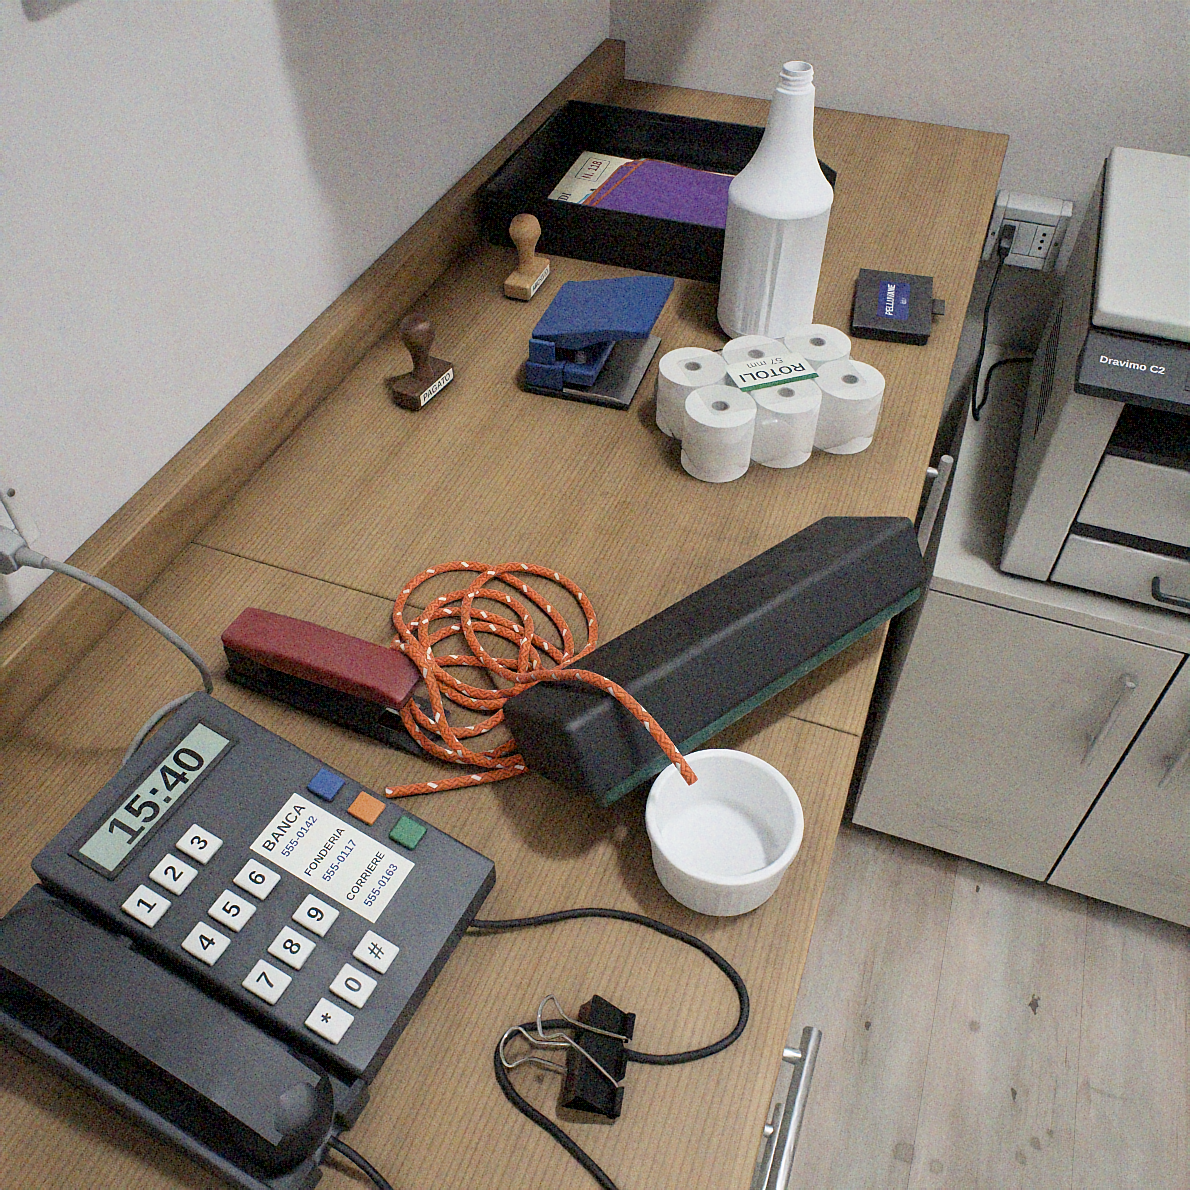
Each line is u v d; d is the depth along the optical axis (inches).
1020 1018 57.75
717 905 23.43
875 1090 55.14
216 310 32.61
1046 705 51.15
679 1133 20.81
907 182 49.59
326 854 23.24
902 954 60.28
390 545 32.44
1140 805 53.54
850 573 26.51
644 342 39.49
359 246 39.39
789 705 28.16
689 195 46.53
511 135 48.53
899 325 40.03
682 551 32.26
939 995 58.63
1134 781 52.53
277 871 22.82
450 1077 21.54
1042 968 59.71
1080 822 56.71
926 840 61.93
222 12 29.55
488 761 26.43
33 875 24.68
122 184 27.73
